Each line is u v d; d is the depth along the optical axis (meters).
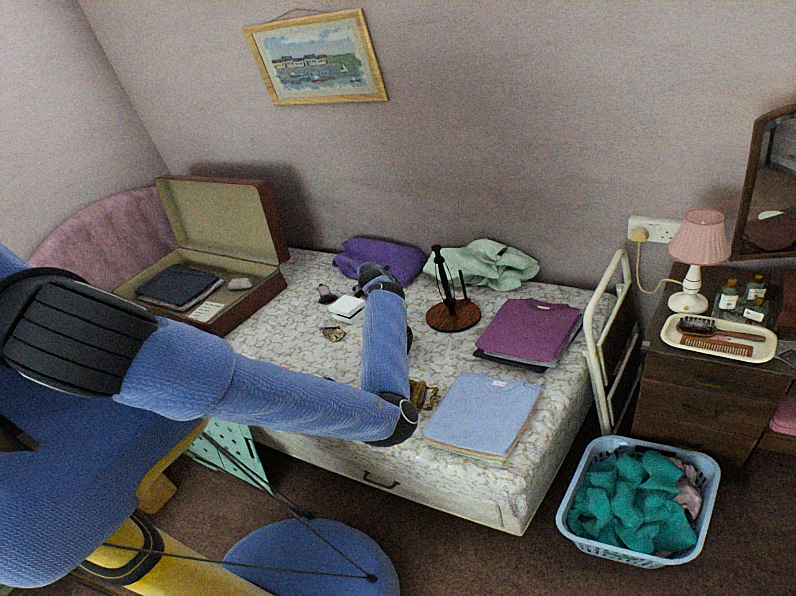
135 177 2.391
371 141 1.827
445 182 1.814
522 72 1.390
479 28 1.347
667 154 1.368
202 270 2.416
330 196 2.138
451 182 1.802
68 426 0.655
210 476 2.064
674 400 1.419
